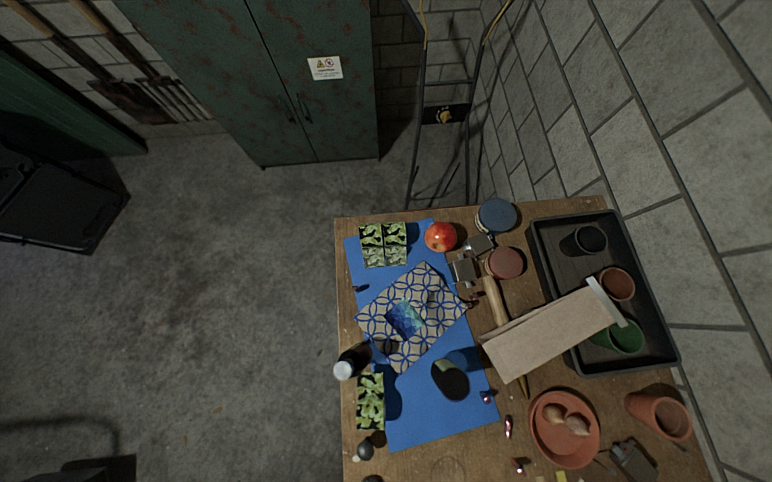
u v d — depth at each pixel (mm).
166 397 1239
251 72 967
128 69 1242
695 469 439
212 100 1068
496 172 1116
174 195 1564
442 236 488
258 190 1571
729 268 392
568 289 526
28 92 1173
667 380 480
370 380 436
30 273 1425
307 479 1139
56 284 1406
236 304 1368
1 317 1355
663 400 416
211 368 1276
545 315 439
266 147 1381
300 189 1572
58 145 1500
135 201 1554
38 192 1181
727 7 368
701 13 396
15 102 1215
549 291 496
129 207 1542
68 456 1170
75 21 1037
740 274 380
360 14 815
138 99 1341
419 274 533
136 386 1254
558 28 688
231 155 1648
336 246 562
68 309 1365
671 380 480
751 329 374
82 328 1336
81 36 1090
